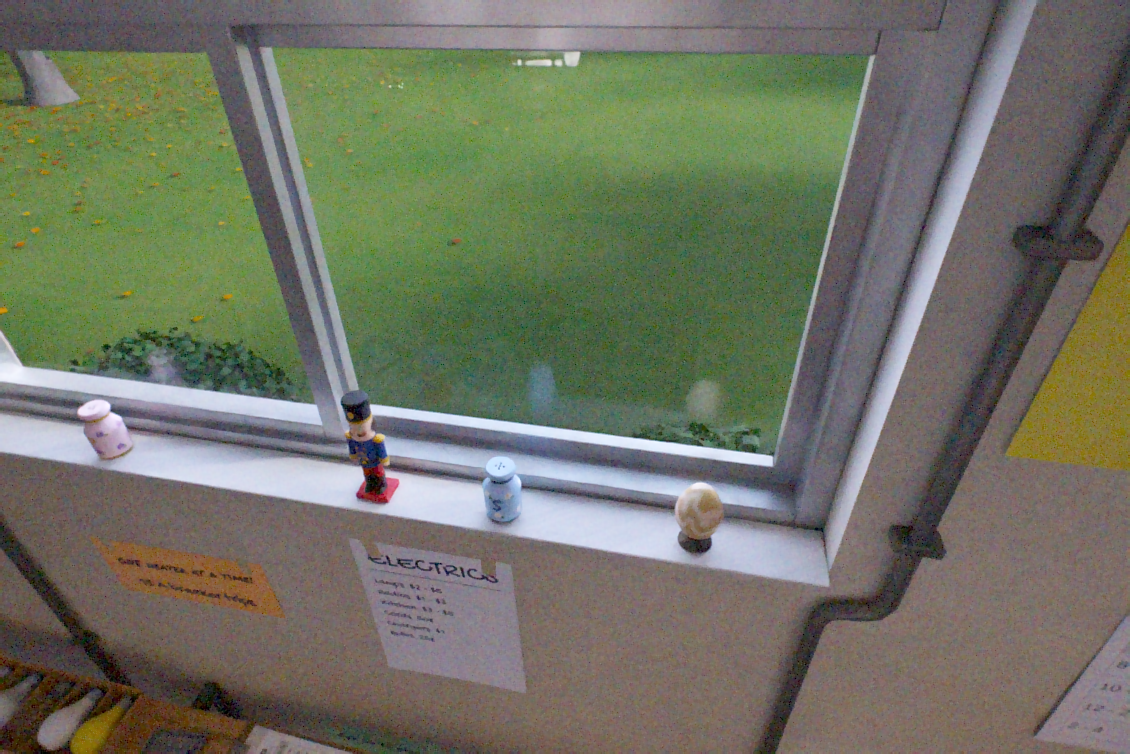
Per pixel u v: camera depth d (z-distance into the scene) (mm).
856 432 635
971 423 514
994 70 415
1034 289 443
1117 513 557
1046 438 525
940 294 480
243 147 615
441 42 552
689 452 767
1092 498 554
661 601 769
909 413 545
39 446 870
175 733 1090
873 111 511
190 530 912
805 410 688
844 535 642
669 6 460
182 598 1034
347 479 805
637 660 854
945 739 805
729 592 732
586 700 945
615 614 805
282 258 682
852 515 625
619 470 779
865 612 673
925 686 752
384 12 505
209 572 967
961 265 465
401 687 1052
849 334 578
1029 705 731
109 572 1043
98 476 883
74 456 852
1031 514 578
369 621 950
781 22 451
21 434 892
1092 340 472
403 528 798
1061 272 433
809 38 491
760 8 449
